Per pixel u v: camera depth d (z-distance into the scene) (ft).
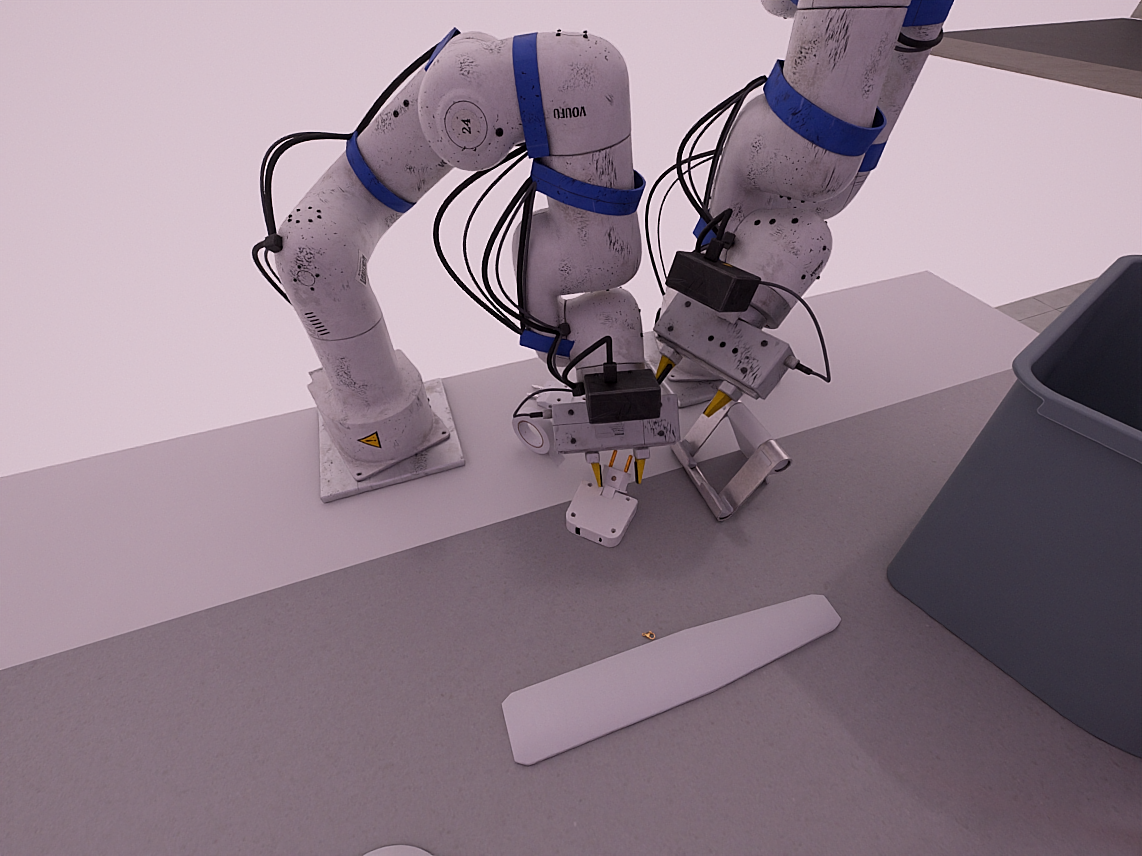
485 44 1.166
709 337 1.646
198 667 1.475
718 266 1.372
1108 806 1.230
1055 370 1.681
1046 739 1.333
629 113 1.251
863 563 1.703
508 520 1.833
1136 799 1.240
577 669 1.443
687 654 1.470
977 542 1.320
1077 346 1.620
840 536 1.778
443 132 1.191
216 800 1.250
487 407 2.272
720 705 1.397
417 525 1.829
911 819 1.216
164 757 1.315
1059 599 1.220
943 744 1.327
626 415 1.462
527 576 1.676
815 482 1.949
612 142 1.240
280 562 1.726
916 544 1.494
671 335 1.733
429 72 1.153
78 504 1.903
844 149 1.304
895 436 2.120
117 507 1.892
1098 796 1.245
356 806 1.241
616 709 1.368
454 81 1.129
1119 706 1.230
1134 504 1.009
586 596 1.625
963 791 1.255
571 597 1.623
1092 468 1.037
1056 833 1.195
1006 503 1.212
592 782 1.273
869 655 1.489
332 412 1.845
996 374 2.405
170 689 1.433
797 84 1.281
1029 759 1.301
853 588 1.639
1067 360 1.657
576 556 1.728
